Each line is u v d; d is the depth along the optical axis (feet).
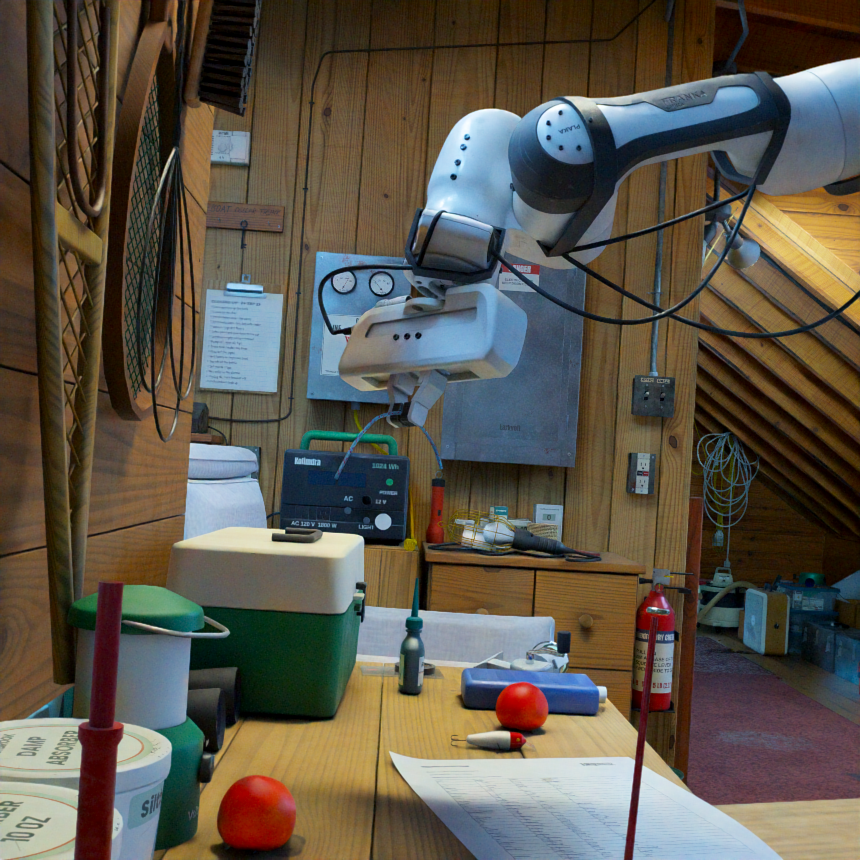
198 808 2.713
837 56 12.963
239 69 4.519
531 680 4.397
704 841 2.883
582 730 4.077
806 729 15.721
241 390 10.398
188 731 2.683
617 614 9.113
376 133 10.552
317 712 3.973
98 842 0.879
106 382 3.568
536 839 2.821
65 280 3.152
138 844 1.870
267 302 10.427
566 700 4.323
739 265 13.356
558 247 3.326
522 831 2.878
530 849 2.743
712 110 3.196
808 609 22.824
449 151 3.463
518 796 3.188
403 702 4.367
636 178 10.620
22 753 1.880
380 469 9.506
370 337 3.473
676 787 3.382
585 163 3.080
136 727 2.092
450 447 10.112
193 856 2.553
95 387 2.961
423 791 3.178
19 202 2.740
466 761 3.535
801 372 19.833
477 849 2.719
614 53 10.651
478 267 3.319
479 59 10.607
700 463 26.818
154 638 2.615
